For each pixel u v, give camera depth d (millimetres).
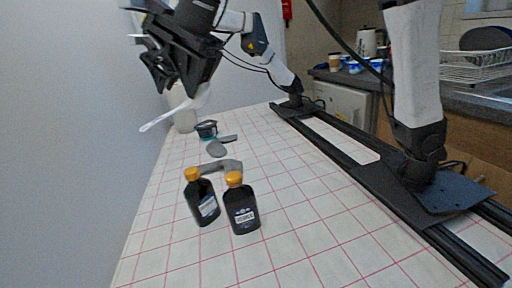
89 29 503
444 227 320
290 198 483
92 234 344
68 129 352
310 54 1887
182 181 617
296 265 338
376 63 1001
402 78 314
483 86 663
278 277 325
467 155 628
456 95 614
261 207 471
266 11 1043
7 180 226
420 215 342
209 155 741
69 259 283
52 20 369
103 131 463
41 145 288
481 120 567
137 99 728
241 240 399
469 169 632
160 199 554
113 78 578
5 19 266
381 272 305
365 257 330
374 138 610
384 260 320
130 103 658
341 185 495
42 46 331
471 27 924
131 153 577
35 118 288
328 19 1794
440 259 304
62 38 389
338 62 1199
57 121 331
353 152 615
